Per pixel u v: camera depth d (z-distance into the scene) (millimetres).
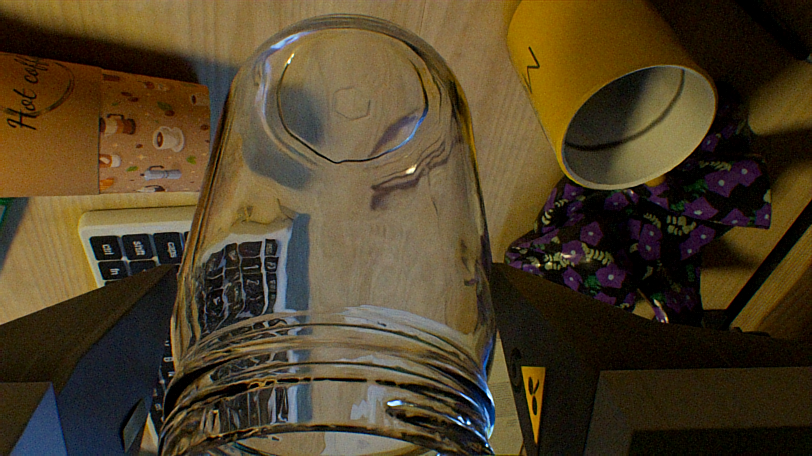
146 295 120
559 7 351
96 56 363
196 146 349
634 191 449
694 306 527
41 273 472
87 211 439
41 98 318
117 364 104
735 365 94
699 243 482
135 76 351
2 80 314
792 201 555
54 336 97
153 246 450
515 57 382
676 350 97
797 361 95
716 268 607
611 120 394
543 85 345
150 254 452
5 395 78
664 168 359
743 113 467
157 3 347
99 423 96
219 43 369
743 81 452
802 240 597
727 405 82
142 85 345
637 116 385
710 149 473
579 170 359
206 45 369
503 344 137
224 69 381
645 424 79
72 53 359
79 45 357
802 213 642
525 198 499
